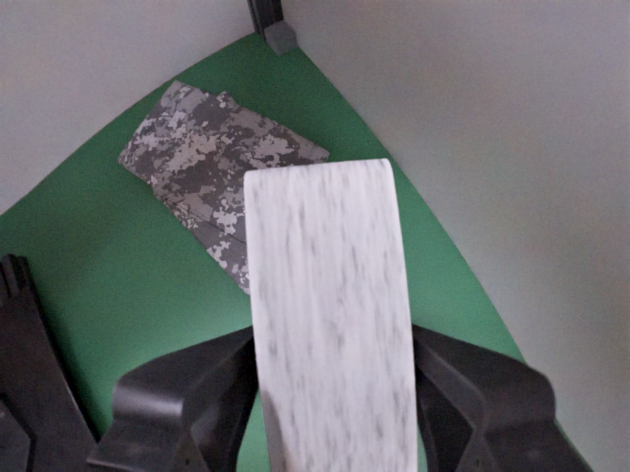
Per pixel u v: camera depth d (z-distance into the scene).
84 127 0.461
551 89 0.161
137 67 0.435
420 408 0.103
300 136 0.465
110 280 0.438
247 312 0.422
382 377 0.101
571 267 0.228
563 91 0.154
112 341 0.420
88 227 0.456
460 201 0.354
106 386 0.407
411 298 0.417
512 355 0.394
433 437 0.091
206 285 0.431
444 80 0.255
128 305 0.430
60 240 0.455
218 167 0.458
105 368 0.413
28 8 0.282
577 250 0.212
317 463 0.096
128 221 0.454
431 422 0.096
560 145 0.180
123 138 0.484
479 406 0.064
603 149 0.150
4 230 0.466
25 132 0.387
